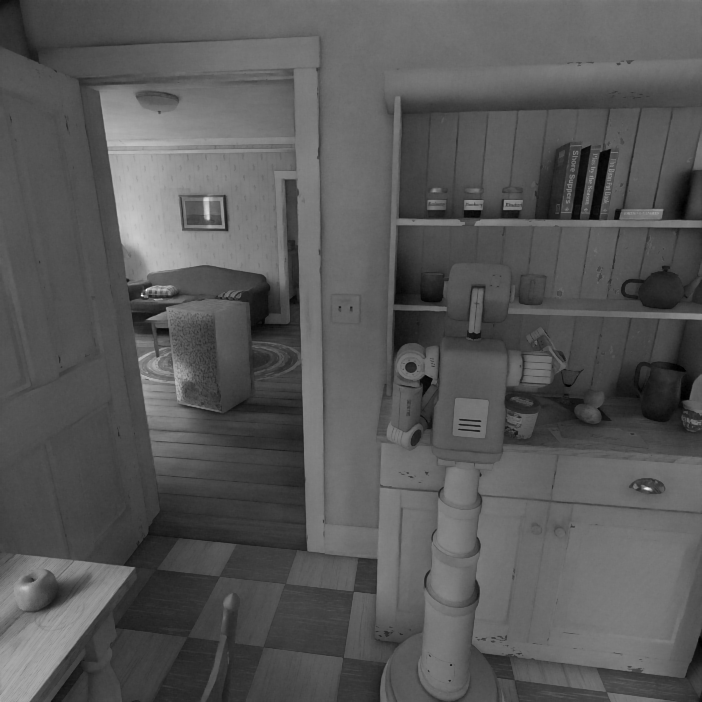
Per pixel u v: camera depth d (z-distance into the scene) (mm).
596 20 1401
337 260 1733
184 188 6270
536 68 1220
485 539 1499
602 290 1620
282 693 1513
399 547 1557
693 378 1565
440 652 1305
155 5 1553
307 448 1982
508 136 1513
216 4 1527
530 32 1433
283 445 3148
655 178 1493
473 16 1441
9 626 904
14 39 1595
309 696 1504
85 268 1740
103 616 949
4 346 1382
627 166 1493
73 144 1638
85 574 1035
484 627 1609
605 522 1421
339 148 1612
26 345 1463
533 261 1622
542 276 1525
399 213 1634
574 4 1397
